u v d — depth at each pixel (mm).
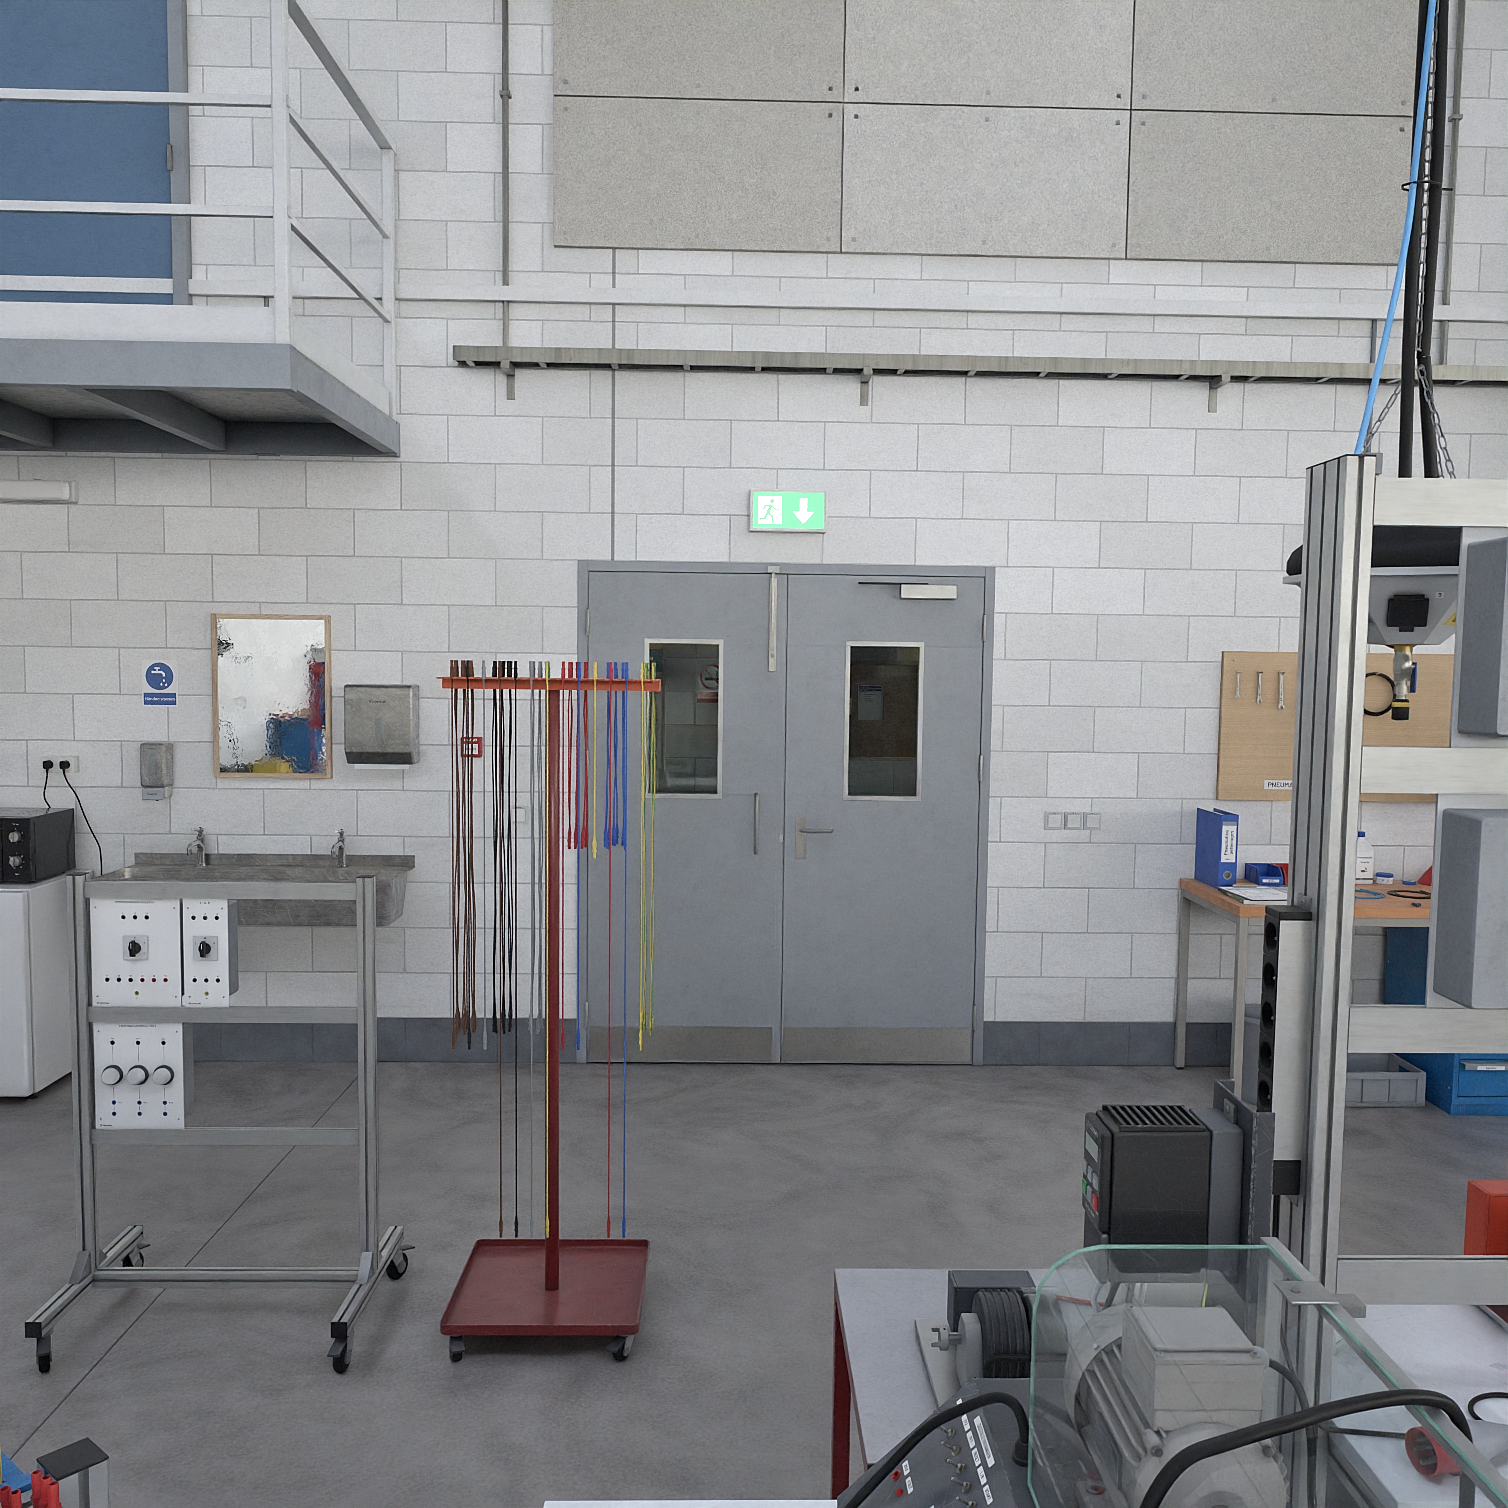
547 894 3381
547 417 5610
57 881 5374
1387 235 5606
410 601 5655
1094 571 5720
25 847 5250
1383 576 1917
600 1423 3068
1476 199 5639
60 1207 4231
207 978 3446
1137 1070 5834
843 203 5539
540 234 5551
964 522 5690
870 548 5688
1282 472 5708
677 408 5621
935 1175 4595
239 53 5464
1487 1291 1787
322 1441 2983
